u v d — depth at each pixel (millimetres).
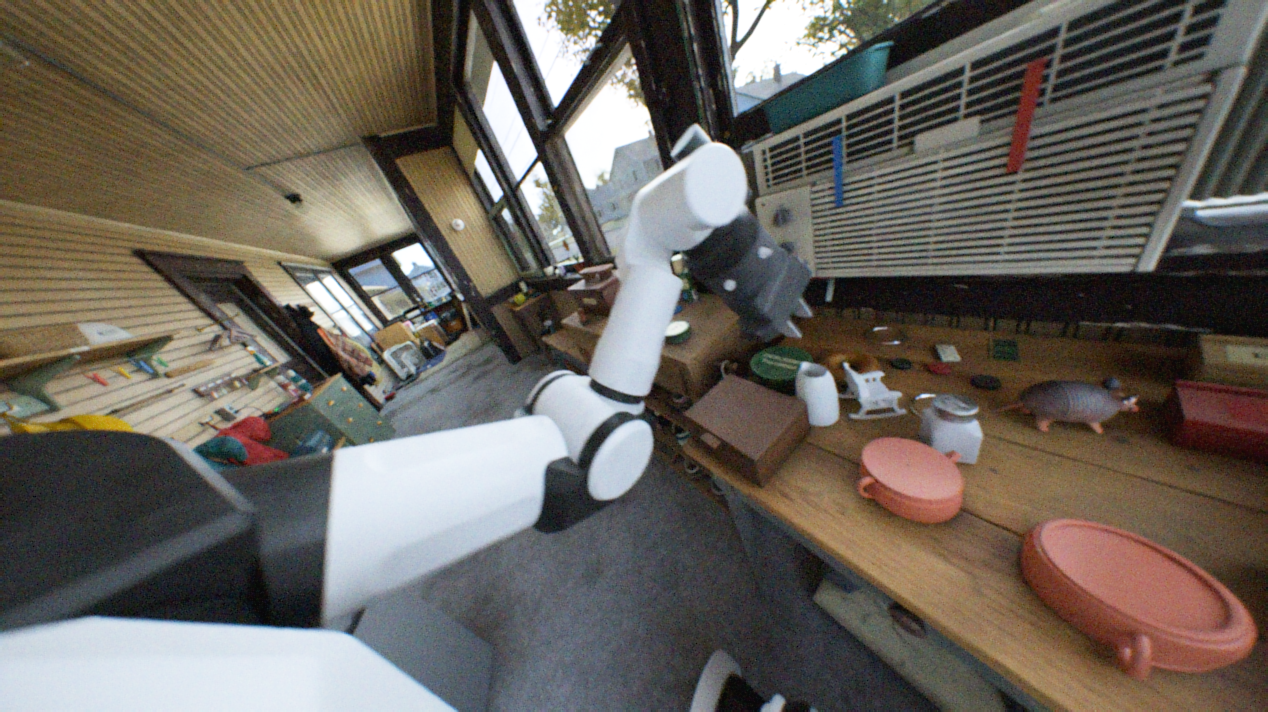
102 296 1755
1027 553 274
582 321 1190
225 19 1233
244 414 2121
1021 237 380
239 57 1402
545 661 933
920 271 477
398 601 783
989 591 285
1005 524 320
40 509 91
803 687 699
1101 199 330
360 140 2469
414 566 157
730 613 861
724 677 645
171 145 1713
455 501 169
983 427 409
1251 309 345
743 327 361
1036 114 337
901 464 362
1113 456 333
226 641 61
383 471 158
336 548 132
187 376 1917
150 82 1347
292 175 2534
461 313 7656
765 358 648
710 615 875
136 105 1410
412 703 77
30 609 73
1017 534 312
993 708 546
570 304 2510
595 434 228
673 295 273
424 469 168
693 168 218
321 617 131
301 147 2226
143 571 87
